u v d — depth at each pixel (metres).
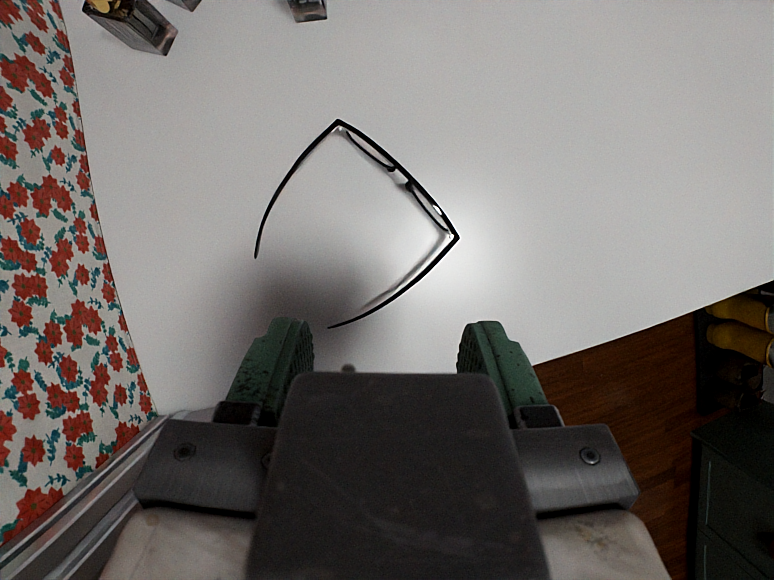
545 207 0.356
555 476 0.068
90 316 0.314
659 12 0.327
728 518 1.089
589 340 0.374
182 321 0.366
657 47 0.333
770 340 0.941
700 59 0.334
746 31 0.330
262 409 0.091
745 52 0.333
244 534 0.057
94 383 0.298
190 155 0.345
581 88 0.341
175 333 0.368
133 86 0.334
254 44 0.332
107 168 0.344
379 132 0.346
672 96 0.341
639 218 0.358
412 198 0.354
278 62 0.335
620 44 0.333
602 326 0.373
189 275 0.360
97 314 0.325
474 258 0.362
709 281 0.368
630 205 0.357
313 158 0.348
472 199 0.355
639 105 0.343
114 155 0.343
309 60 0.335
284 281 0.363
